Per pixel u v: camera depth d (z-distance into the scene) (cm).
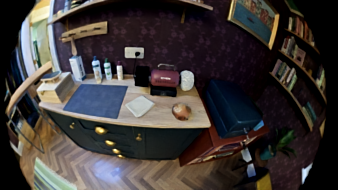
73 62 49.5
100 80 61.7
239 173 94.3
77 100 46.4
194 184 88.3
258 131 60.8
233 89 64.6
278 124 66.8
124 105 51.4
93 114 42.7
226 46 62.8
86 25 43.0
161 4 43.4
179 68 76.6
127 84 65.3
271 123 79.1
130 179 85.0
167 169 101.7
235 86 69.3
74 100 45.9
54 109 36.9
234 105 50.2
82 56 60.0
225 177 92.8
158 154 86.8
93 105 46.8
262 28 43.6
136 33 56.1
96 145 72.8
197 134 58.7
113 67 71.7
